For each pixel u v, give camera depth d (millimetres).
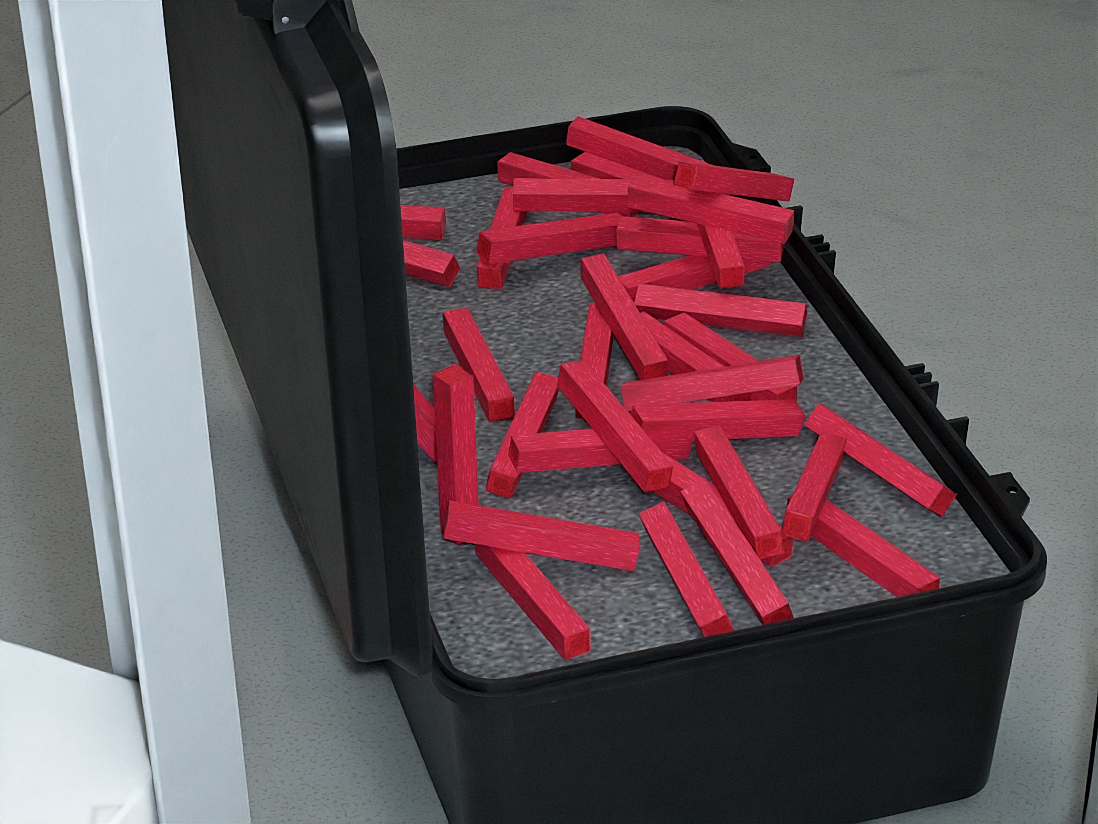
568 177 1562
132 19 485
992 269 1743
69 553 1504
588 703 1193
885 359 1387
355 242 1033
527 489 1325
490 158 1591
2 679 592
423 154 1581
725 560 1244
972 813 1312
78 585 1480
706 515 1266
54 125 518
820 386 1397
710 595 1224
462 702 1172
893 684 1244
